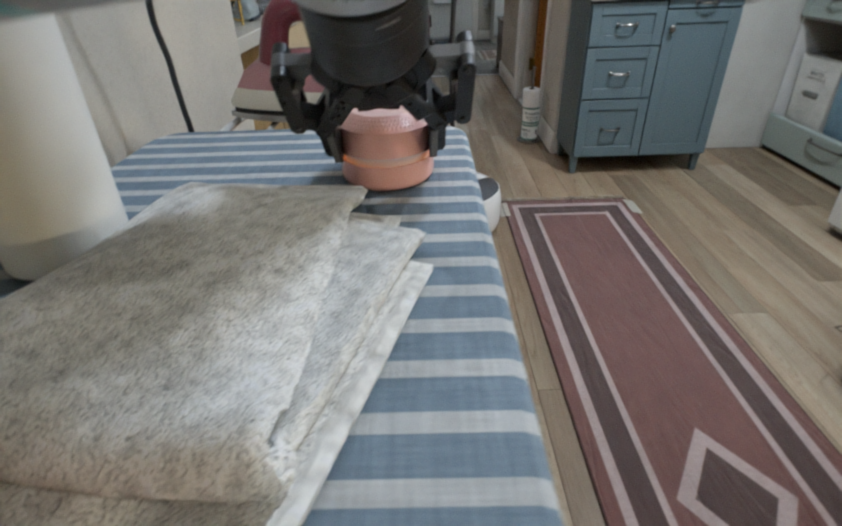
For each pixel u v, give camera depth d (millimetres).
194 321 205
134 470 149
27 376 174
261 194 314
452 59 300
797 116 2741
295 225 276
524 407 205
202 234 270
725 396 1343
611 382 1396
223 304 215
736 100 2856
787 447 1204
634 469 1163
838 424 1265
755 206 2314
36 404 162
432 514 166
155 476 148
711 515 1066
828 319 1613
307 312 221
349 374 213
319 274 243
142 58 584
